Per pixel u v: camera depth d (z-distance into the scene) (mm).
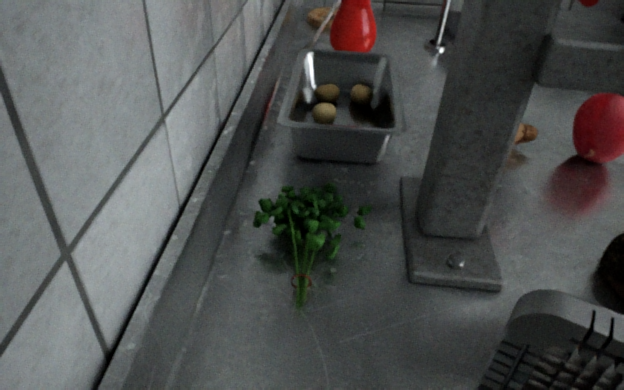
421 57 945
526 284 472
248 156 624
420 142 683
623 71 358
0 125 190
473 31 370
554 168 641
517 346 279
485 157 433
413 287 462
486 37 368
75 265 260
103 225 284
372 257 493
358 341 411
